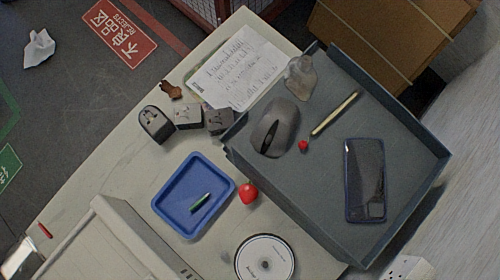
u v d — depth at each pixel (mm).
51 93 1663
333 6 1507
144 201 831
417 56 1350
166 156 855
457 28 1134
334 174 681
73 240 684
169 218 808
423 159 689
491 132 657
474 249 418
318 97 713
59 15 1761
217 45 913
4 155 1589
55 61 1700
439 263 481
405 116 674
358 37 1524
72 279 666
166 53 1709
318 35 1701
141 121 804
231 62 903
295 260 807
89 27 1742
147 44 1717
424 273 465
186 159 832
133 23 1743
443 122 1121
